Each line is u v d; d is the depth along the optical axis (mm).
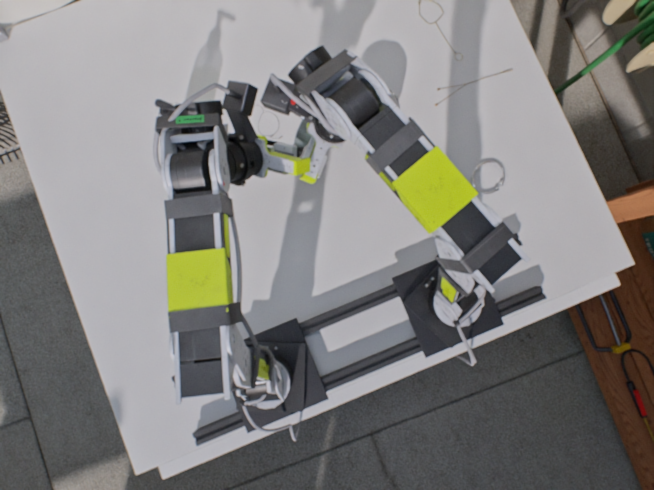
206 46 1048
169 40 1049
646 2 1118
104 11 1056
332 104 511
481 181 1016
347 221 1008
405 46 1047
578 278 995
